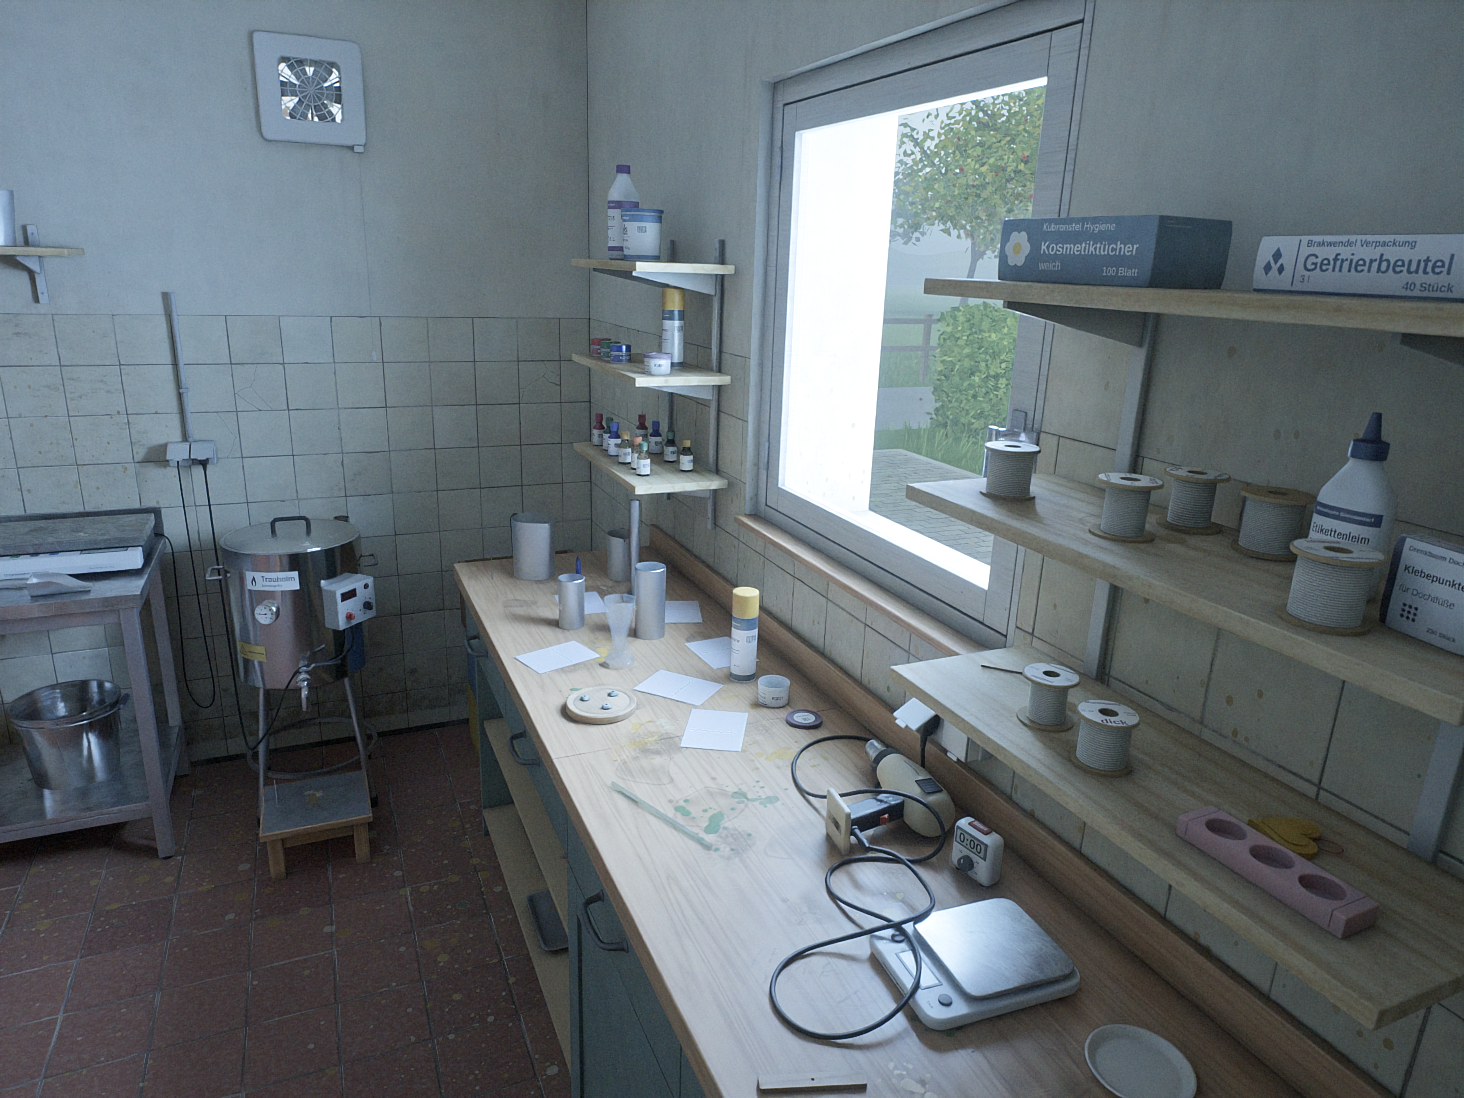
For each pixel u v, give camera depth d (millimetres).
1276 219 1024
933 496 1189
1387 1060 991
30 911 2596
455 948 2514
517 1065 2160
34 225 2730
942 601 1697
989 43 1451
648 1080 1399
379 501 3348
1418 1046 962
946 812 1488
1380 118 918
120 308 2885
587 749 1747
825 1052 1096
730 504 2437
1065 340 1322
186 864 2814
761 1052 1093
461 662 3636
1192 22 1096
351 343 3171
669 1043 1284
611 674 2063
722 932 1285
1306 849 916
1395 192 912
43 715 2913
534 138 3229
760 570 2305
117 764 2928
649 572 2205
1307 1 973
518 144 3213
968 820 1422
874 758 1644
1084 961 1255
